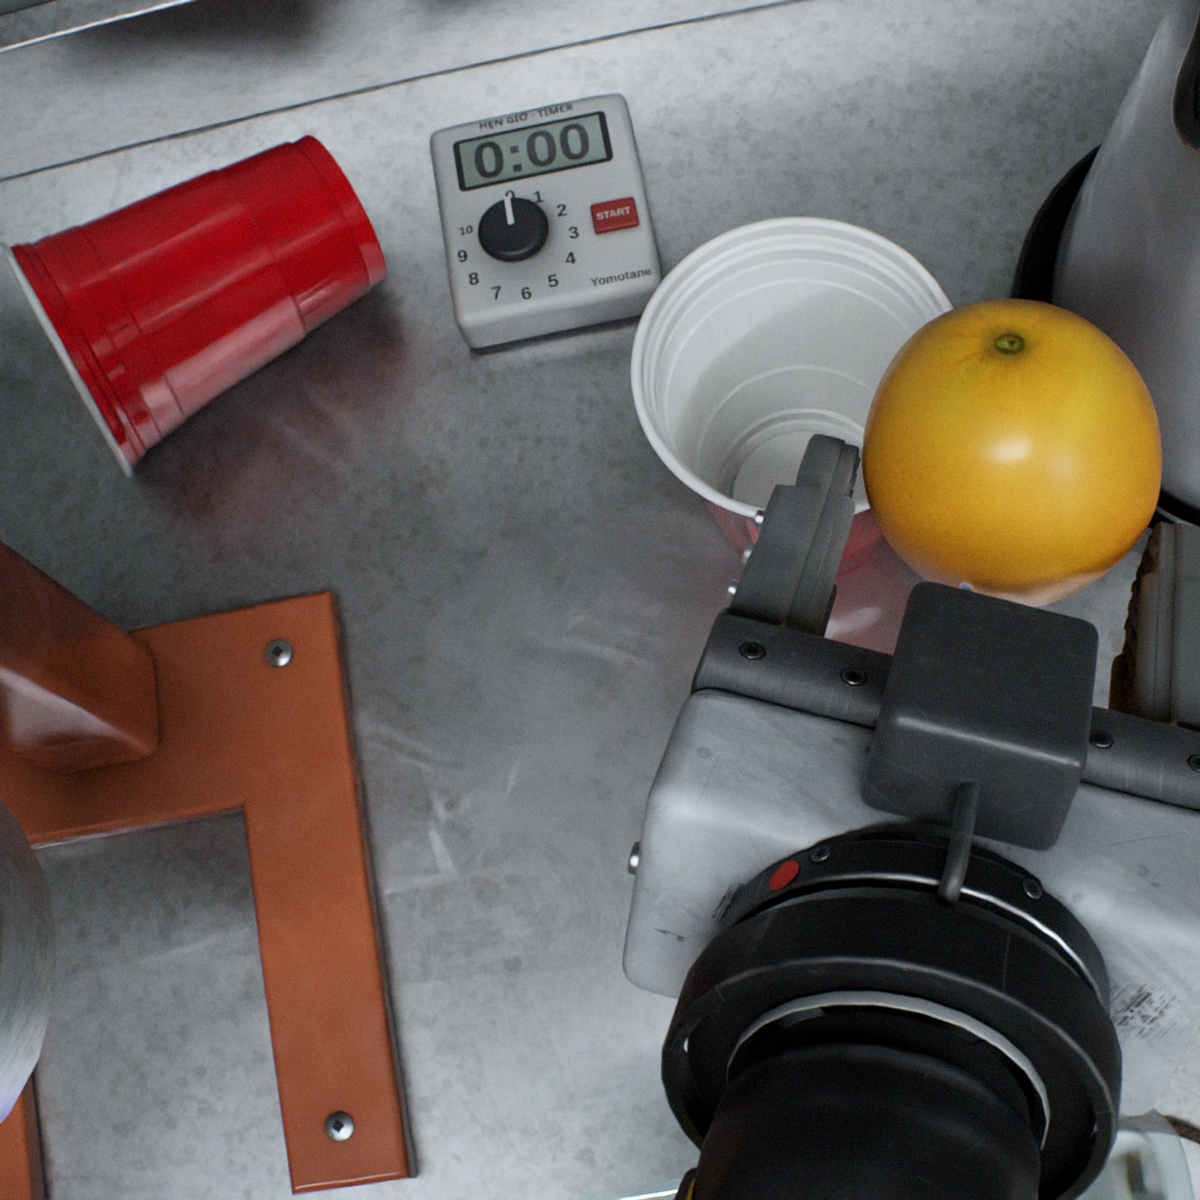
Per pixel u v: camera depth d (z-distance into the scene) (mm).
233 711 586
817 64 651
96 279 562
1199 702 314
